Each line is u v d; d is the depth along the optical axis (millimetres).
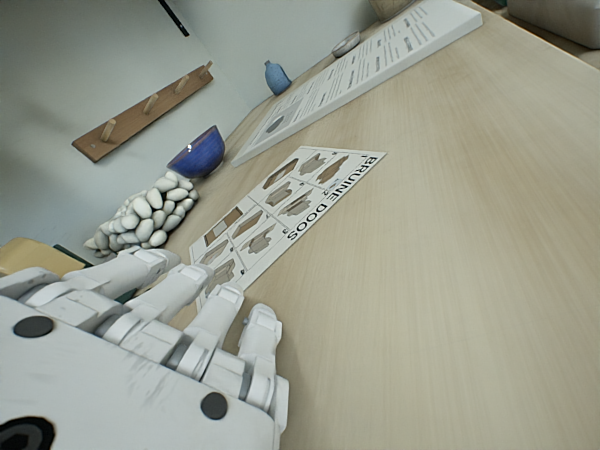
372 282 128
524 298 88
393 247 136
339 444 90
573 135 120
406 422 83
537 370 74
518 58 189
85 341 53
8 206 413
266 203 273
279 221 227
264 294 171
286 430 103
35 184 446
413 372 92
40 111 477
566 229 95
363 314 119
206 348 73
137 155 605
